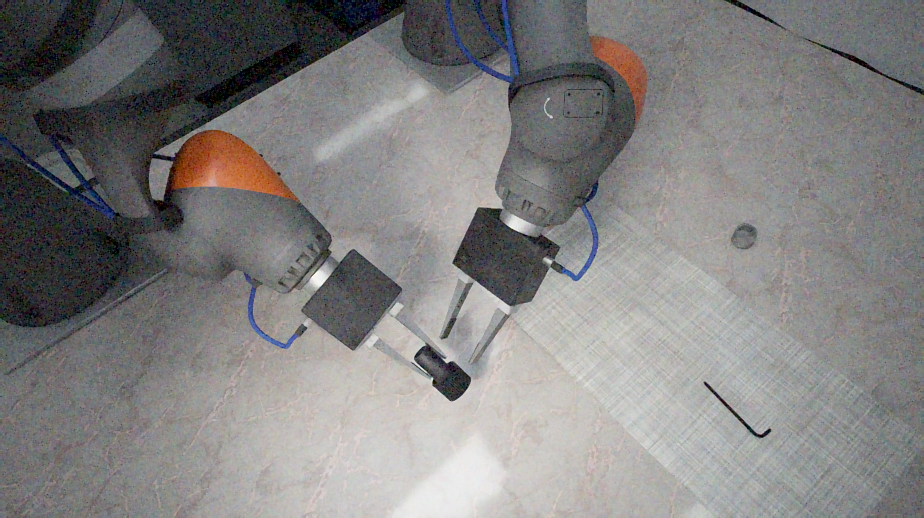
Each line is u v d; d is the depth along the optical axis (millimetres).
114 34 514
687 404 792
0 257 846
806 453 744
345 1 2257
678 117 1087
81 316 946
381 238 993
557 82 538
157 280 987
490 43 1200
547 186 609
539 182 609
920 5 992
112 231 995
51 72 496
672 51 1188
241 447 815
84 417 861
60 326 939
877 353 809
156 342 920
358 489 770
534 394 820
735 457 749
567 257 937
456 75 1190
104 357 914
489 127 1116
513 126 578
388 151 1104
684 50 1187
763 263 902
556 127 550
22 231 845
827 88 1094
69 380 897
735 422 773
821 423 763
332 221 1023
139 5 1911
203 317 938
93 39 502
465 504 749
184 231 614
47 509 792
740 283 887
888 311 841
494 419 806
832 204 951
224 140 650
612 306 882
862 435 750
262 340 906
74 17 487
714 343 836
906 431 748
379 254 976
